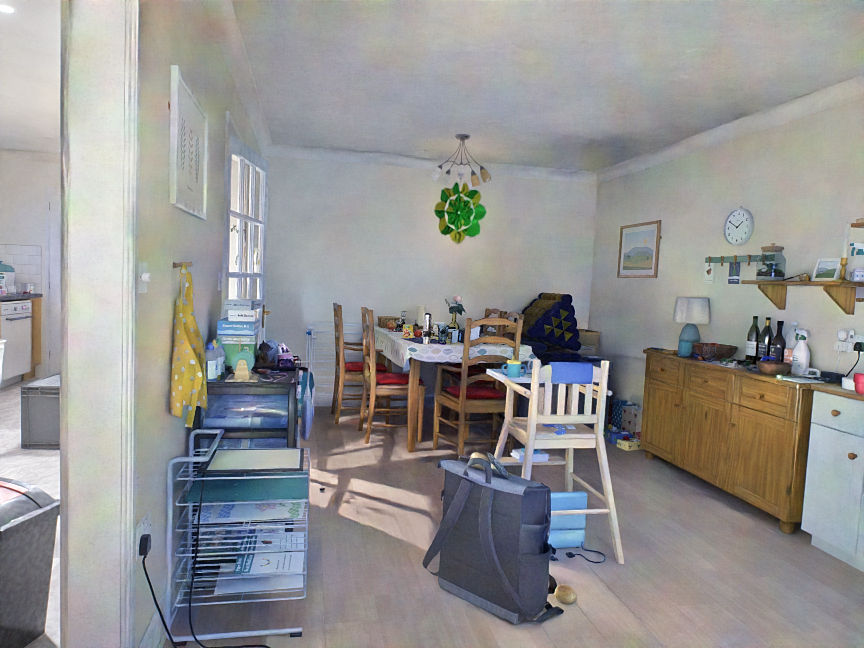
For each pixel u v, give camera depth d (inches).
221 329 104.62
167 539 73.54
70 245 56.30
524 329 194.86
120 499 59.01
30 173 241.47
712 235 165.63
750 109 143.31
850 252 123.00
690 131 165.25
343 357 190.15
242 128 148.88
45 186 242.71
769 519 126.28
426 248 221.60
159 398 73.30
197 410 88.09
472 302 226.90
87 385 57.56
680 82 127.14
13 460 142.07
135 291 59.41
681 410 151.03
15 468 136.60
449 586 89.62
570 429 107.81
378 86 138.82
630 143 181.83
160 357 73.18
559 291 233.83
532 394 101.63
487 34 107.21
